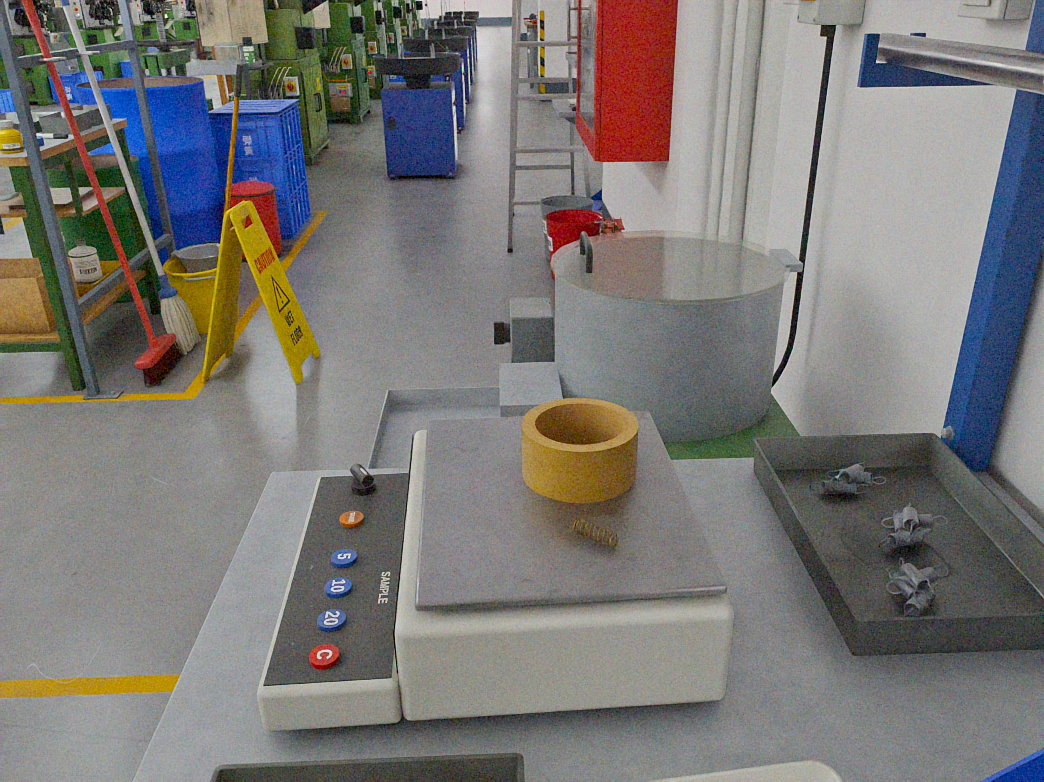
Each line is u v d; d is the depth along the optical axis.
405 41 8.148
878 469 0.966
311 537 0.774
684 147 2.566
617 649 0.612
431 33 9.905
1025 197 0.829
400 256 4.557
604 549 0.649
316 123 7.120
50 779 1.571
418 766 0.578
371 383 3.112
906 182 1.154
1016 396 0.920
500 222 5.179
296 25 6.612
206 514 2.353
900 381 1.187
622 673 0.622
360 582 0.715
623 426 0.738
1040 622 0.691
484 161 6.952
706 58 2.462
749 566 0.811
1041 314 0.874
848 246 1.352
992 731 0.631
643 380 1.167
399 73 6.027
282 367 3.252
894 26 1.176
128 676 1.803
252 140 4.651
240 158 4.680
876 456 0.966
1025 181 0.822
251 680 0.686
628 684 0.627
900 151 1.169
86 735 1.662
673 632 0.609
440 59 6.029
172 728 0.642
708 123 2.539
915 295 1.138
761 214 2.594
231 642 0.726
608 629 0.604
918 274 1.128
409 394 1.462
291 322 3.163
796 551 0.832
